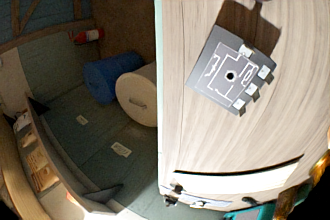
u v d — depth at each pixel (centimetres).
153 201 36.0
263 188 9.0
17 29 60.7
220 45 6.9
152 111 68.9
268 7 5.2
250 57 6.1
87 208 16.5
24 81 75.6
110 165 54.4
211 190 16.4
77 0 111.7
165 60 11.7
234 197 15.5
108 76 86.5
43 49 90.3
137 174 50.5
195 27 9.0
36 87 88.9
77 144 64.7
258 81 6.2
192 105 12.1
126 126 83.3
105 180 45.3
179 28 9.7
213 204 22.1
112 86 88.6
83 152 59.9
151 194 39.7
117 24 122.8
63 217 15.6
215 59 7.4
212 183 15.0
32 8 68.2
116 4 112.7
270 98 7.4
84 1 121.6
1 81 50.5
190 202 29.9
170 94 13.0
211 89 8.4
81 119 87.0
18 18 55.8
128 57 111.2
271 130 7.9
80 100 111.0
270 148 8.3
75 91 126.4
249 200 12.3
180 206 32.3
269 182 8.2
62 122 81.2
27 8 63.7
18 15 56.5
